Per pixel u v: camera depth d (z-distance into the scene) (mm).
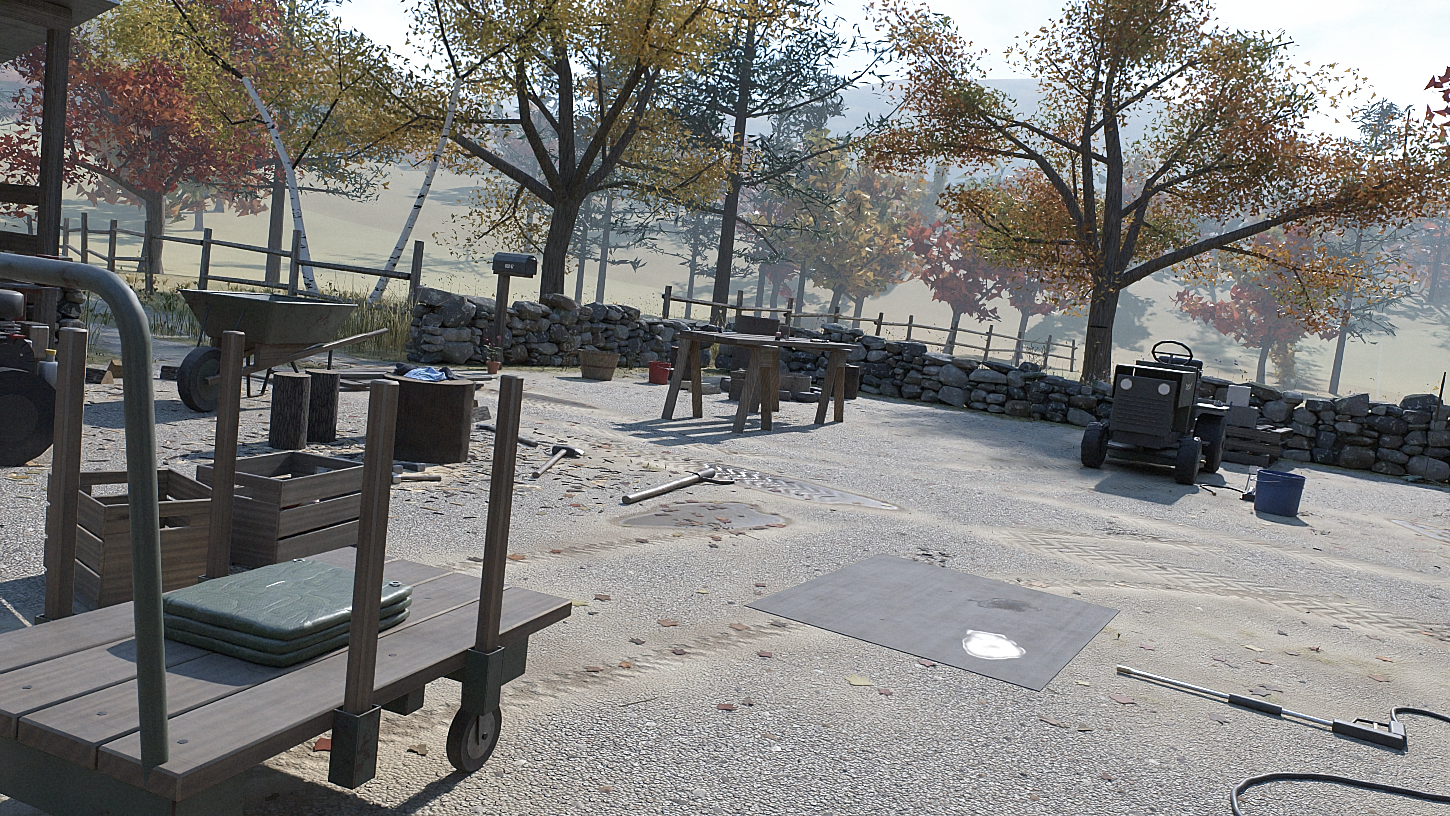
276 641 1691
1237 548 5645
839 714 2644
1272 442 10150
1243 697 3069
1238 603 4366
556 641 2936
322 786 1986
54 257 4650
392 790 2002
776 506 5303
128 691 1549
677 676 2776
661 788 2137
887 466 7223
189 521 2853
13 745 1451
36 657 1632
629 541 4203
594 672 2735
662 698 2613
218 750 1402
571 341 12684
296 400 5268
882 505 5686
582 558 3858
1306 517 7133
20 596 2798
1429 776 2693
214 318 6313
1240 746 2747
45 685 1537
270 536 3233
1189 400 8518
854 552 4476
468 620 2041
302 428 5320
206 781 1367
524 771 2141
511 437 1859
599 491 5155
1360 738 2906
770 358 8273
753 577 3873
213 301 6253
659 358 14318
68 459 1786
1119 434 8243
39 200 6307
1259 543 5883
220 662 1696
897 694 2834
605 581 3592
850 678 2909
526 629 2086
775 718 2570
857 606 3638
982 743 2566
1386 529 7009
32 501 3755
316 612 1779
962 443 9226
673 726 2451
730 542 4392
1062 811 2246
